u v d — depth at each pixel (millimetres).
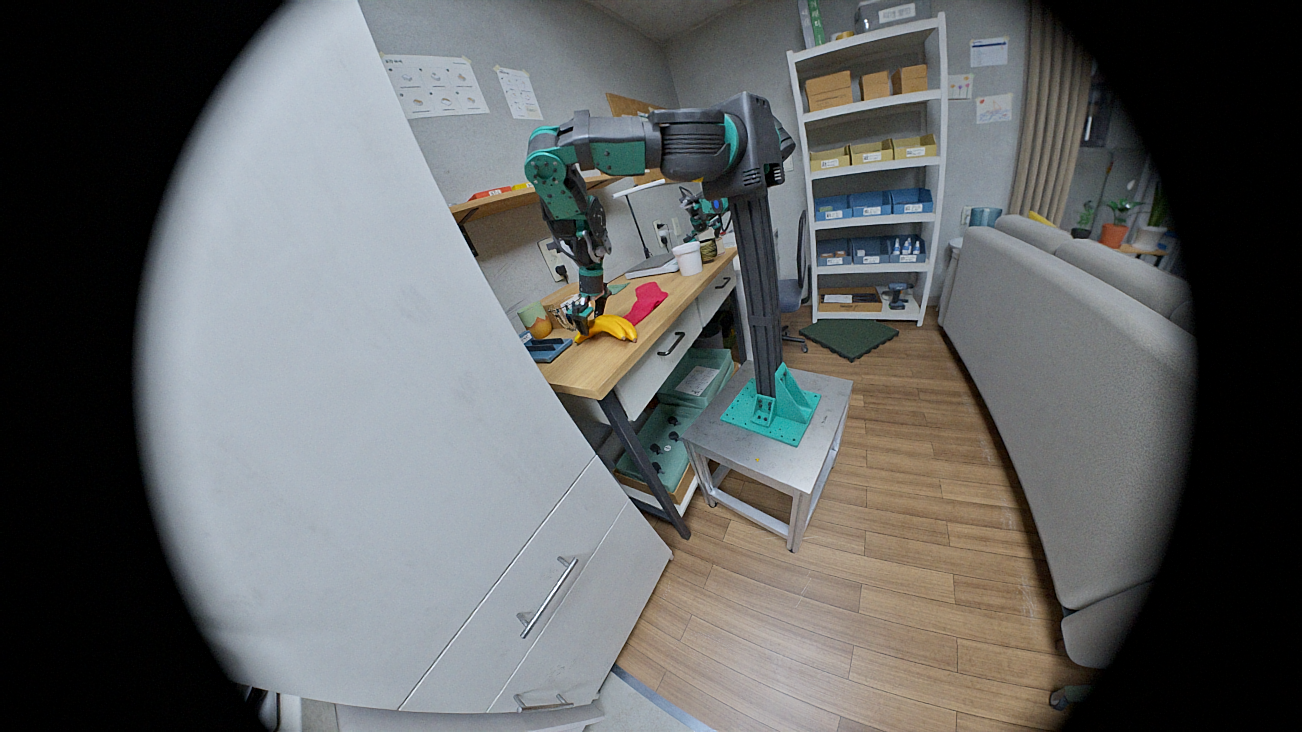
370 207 199
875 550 715
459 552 304
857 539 767
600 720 520
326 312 182
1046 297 502
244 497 121
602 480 557
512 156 775
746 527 945
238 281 116
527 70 730
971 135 966
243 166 99
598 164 320
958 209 1242
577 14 826
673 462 1038
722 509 1037
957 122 969
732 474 1159
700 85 1520
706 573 847
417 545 258
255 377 134
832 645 555
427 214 251
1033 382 562
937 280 1567
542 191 336
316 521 171
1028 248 613
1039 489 479
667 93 1521
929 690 375
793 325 2029
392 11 346
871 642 522
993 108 817
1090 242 419
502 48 630
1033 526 521
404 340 251
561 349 648
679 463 1026
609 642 595
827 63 1089
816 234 1857
